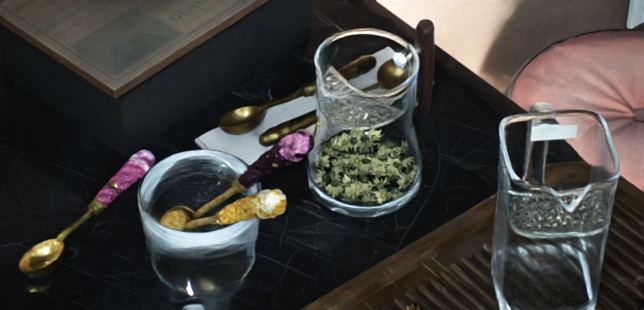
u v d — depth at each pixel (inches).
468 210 55.70
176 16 59.98
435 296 53.04
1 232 58.04
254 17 62.27
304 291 56.12
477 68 95.42
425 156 60.69
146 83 59.44
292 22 64.14
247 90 63.23
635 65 86.50
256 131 61.25
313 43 65.15
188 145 61.11
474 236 55.15
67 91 61.14
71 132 61.60
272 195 52.01
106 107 59.80
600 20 100.75
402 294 53.37
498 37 95.15
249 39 62.65
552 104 84.20
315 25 65.92
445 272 53.74
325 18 66.23
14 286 56.29
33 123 61.95
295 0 63.64
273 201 51.97
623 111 84.43
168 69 59.98
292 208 58.85
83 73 58.07
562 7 97.57
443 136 61.44
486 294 53.06
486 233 55.25
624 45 87.46
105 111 59.98
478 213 55.38
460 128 61.74
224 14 60.06
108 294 56.03
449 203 59.02
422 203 59.02
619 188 56.25
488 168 60.25
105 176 59.98
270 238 57.83
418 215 58.60
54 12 60.14
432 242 54.46
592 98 84.69
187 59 60.51
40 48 59.26
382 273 53.51
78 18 59.90
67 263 57.02
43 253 57.12
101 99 59.76
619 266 54.00
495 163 60.44
